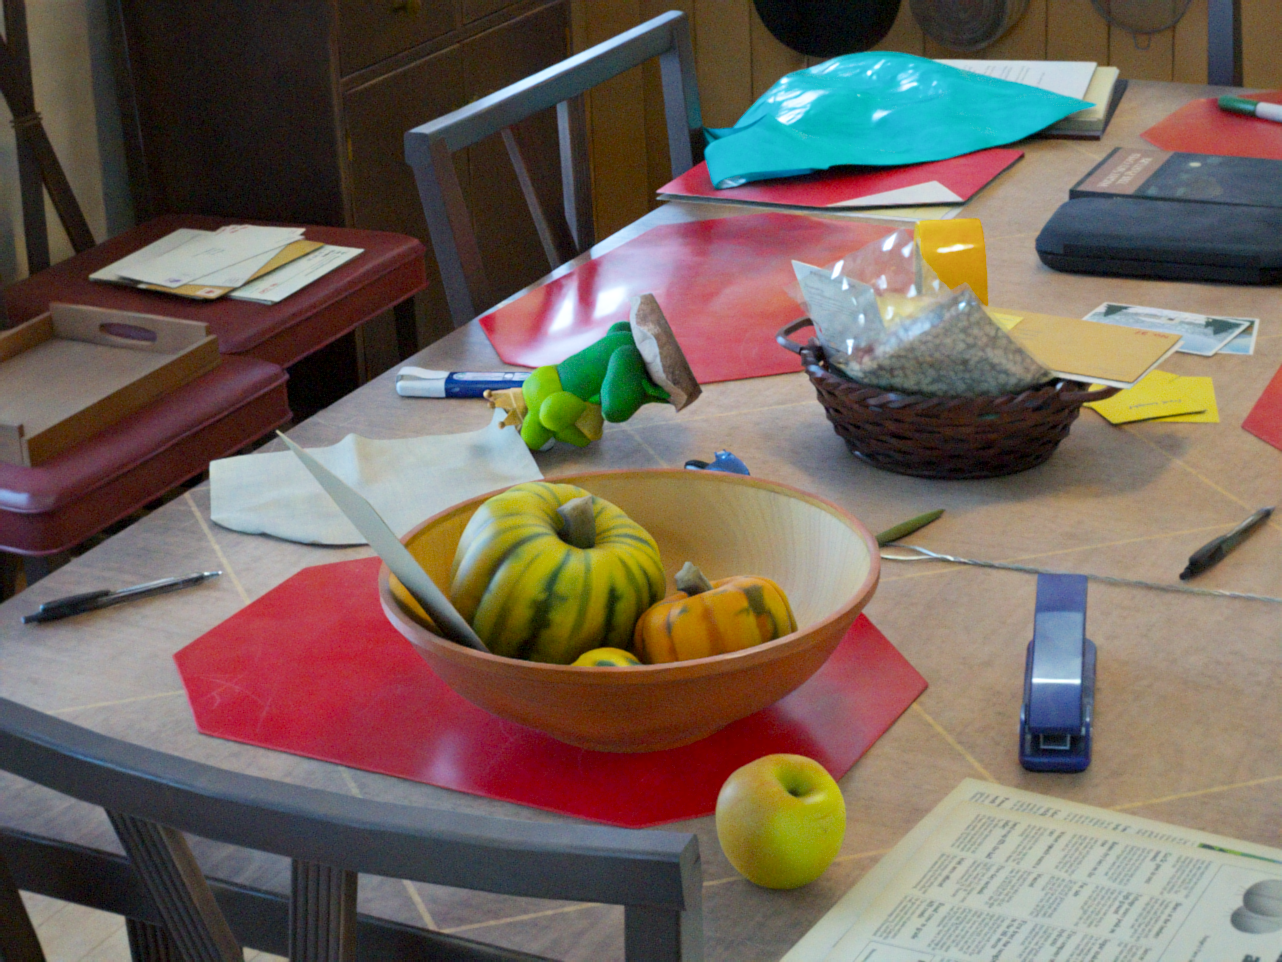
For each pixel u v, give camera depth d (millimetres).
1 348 3234
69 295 3491
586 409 2085
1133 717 1664
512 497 1680
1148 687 1700
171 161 3891
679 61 2831
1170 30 4411
